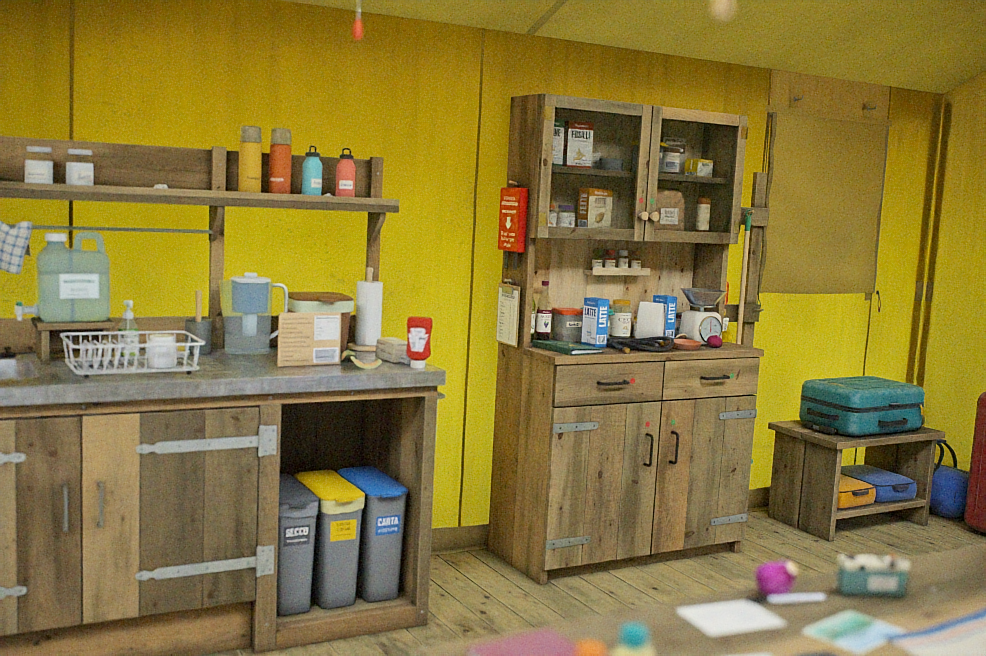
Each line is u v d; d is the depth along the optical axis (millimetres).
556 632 1673
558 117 3919
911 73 5045
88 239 3459
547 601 3790
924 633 1734
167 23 3484
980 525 4807
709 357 4165
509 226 4032
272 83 3683
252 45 3629
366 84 3853
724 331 4852
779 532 4739
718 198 4474
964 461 5294
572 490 3934
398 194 3975
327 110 3793
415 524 3495
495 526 4248
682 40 4379
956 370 5330
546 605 3756
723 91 4657
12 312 3374
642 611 1777
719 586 4025
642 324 4321
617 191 4373
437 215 4062
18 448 2827
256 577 3214
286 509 3296
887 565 1889
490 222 4177
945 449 5393
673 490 4176
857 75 4985
